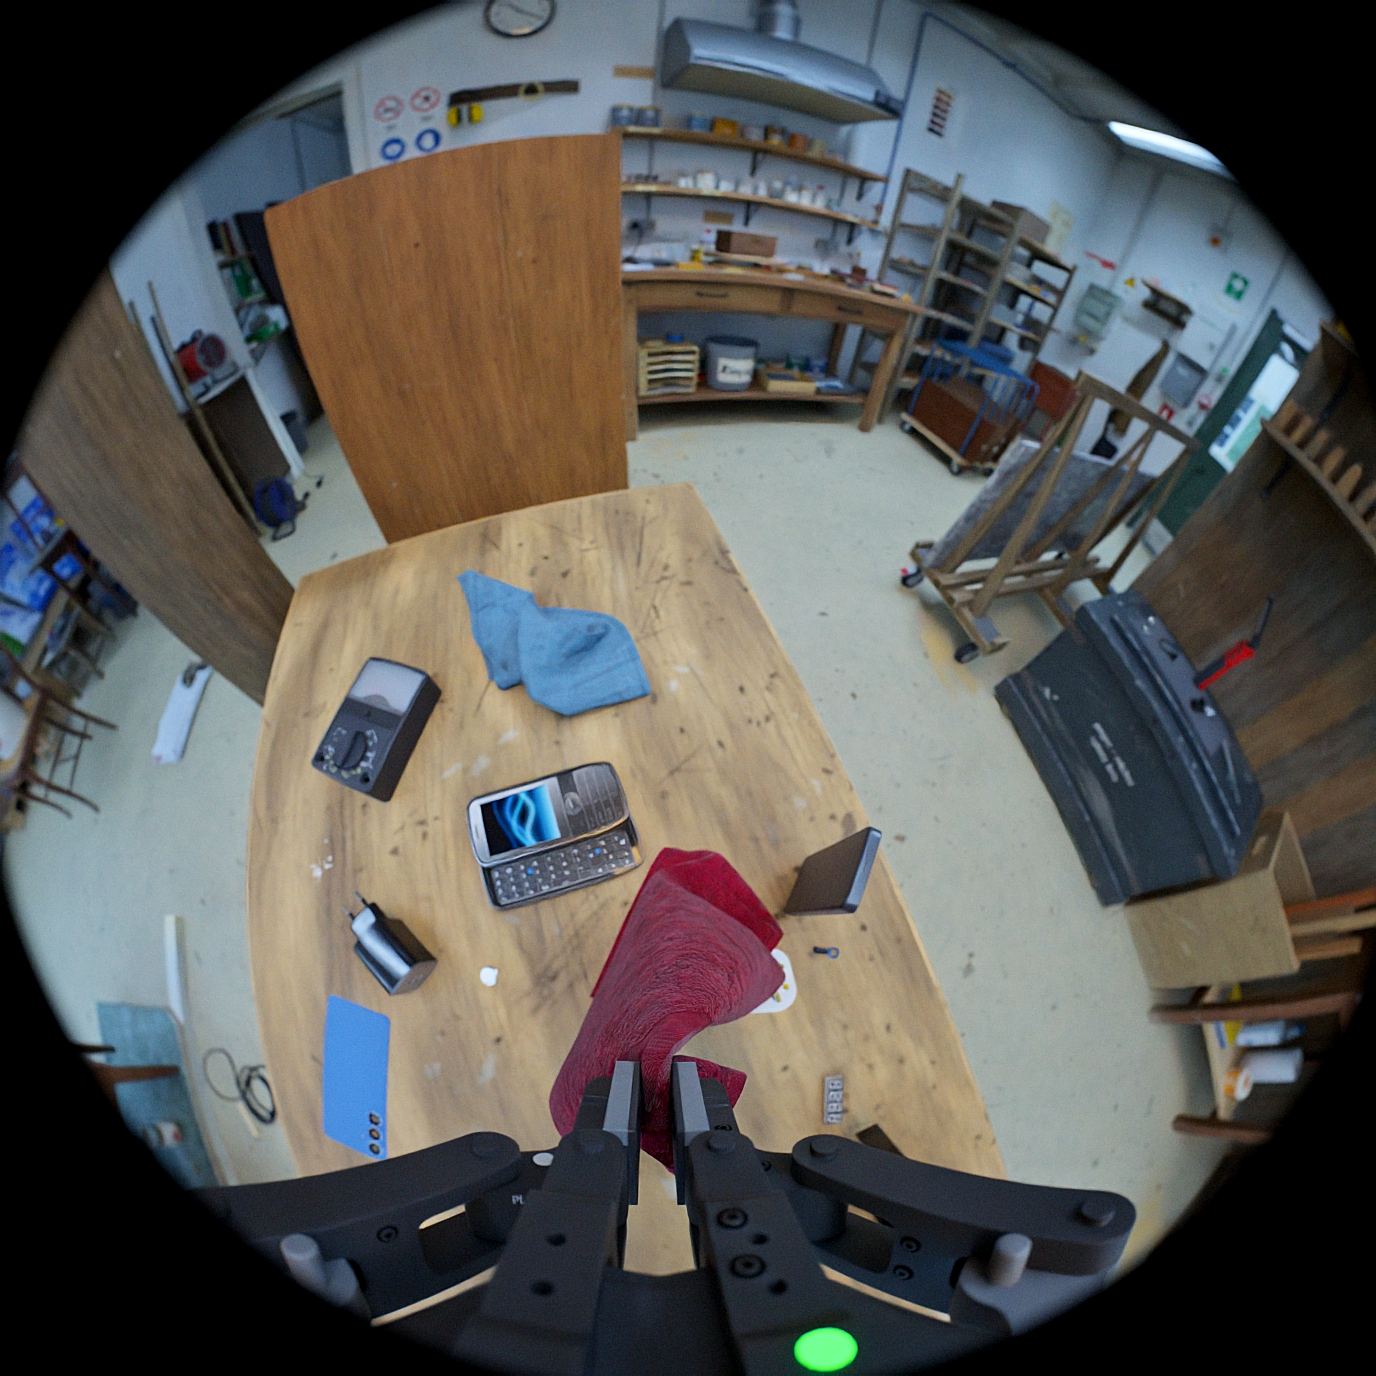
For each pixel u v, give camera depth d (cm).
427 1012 23.4
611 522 53.6
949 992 81.0
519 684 39.8
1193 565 79.6
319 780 31.9
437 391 47.7
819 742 39.3
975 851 101.6
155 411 17.1
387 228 26.0
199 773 85.7
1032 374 241.5
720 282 136.1
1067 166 95.4
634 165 111.3
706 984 13.0
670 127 96.3
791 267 167.5
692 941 16.7
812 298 149.7
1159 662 78.0
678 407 222.8
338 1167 13.1
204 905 65.6
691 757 37.5
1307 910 35.9
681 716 39.6
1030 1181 46.2
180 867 68.2
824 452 206.8
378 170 19.0
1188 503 180.1
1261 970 38.0
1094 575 151.6
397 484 56.4
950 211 118.1
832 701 123.9
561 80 62.6
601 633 41.4
